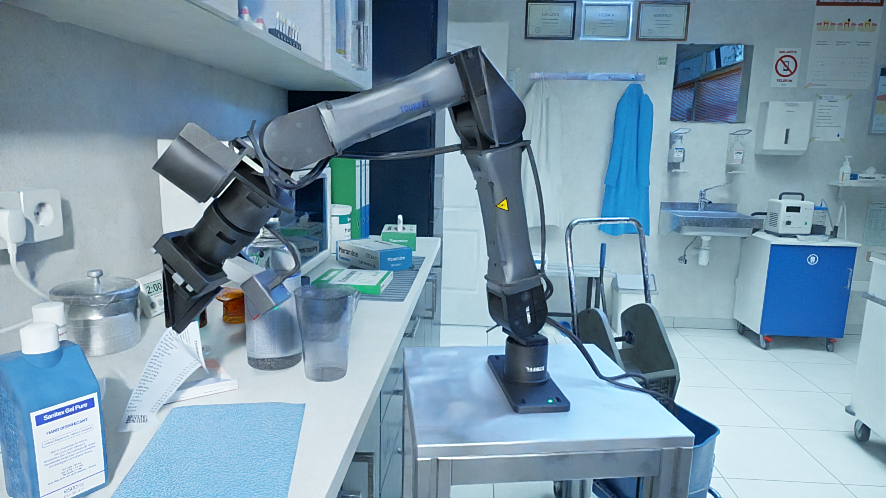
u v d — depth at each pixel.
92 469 0.552
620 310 3.917
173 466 0.604
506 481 0.673
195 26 1.001
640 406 0.764
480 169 0.730
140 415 0.692
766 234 3.844
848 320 4.076
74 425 0.533
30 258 0.953
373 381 0.845
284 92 2.152
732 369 3.368
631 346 2.054
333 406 0.761
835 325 3.652
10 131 0.904
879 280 2.384
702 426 1.827
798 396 3.012
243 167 0.619
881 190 3.905
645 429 0.701
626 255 4.087
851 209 3.939
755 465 2.331
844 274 3.592
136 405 0.677
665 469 0.694
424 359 0.914
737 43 3.793
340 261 1.701
